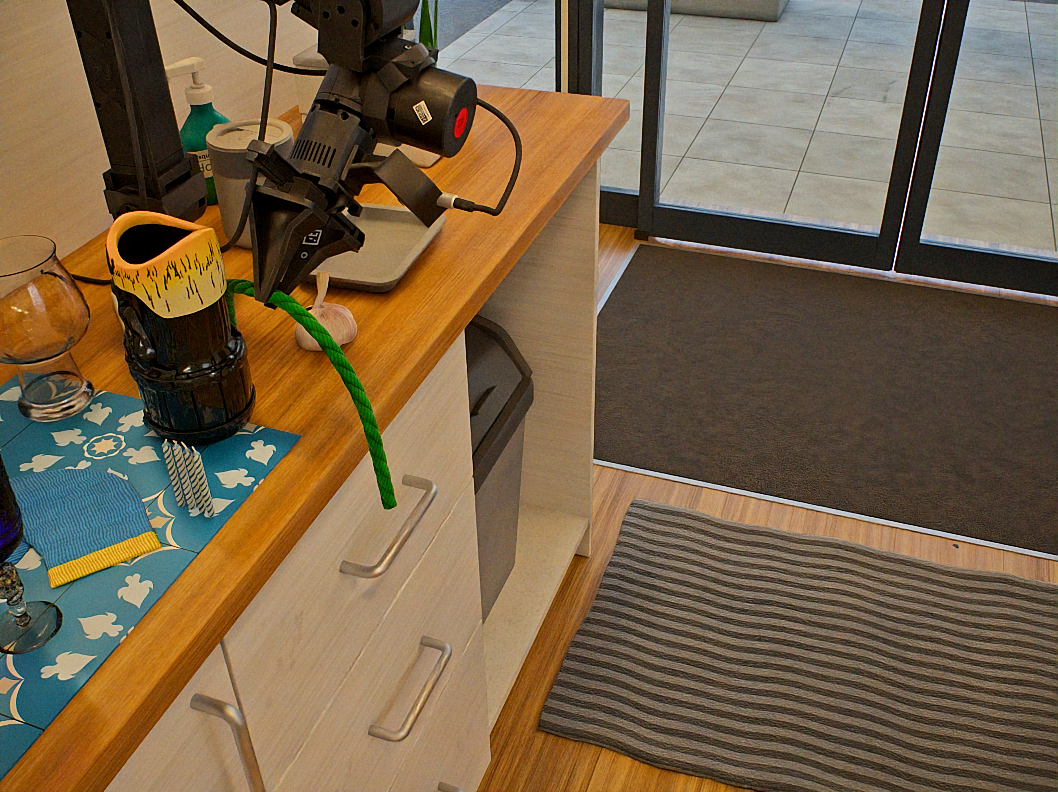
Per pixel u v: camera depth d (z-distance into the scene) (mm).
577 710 1713
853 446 2278
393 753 1141
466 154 1343
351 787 1044
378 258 1105
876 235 2870
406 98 765
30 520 768
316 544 873
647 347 2621
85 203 1148
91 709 633
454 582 1229
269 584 810
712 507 2129
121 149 894
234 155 1058
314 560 875
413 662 1148
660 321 2722
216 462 828
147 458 834
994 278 2811
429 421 1061
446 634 1237
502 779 1616
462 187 1258
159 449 843
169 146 911
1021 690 1725
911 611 1877
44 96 1062
